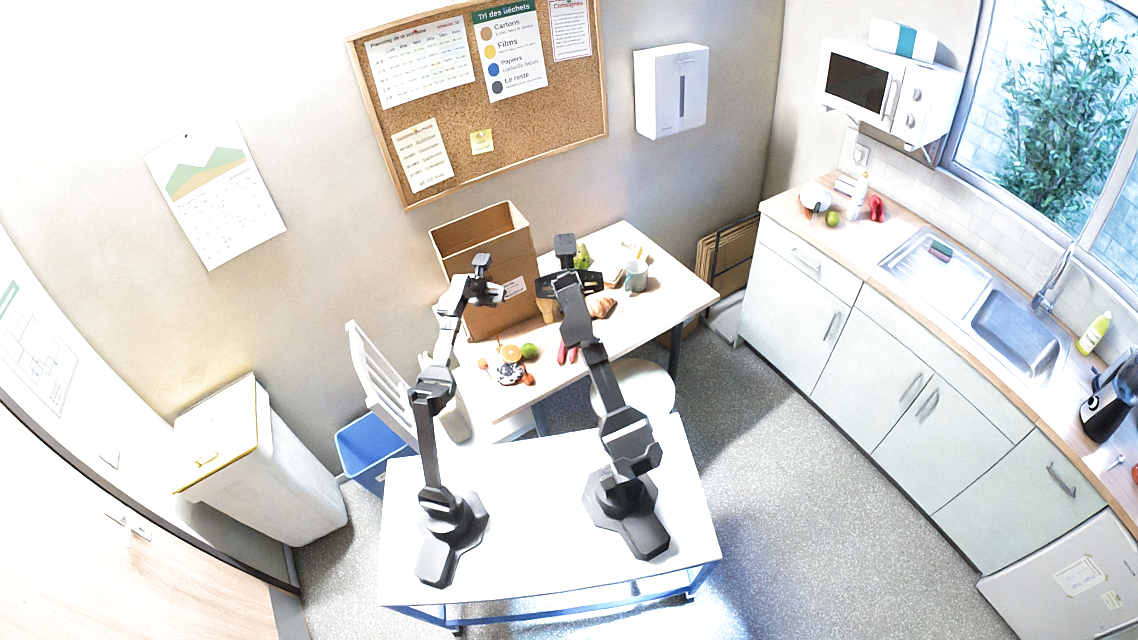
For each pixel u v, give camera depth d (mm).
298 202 1147
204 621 901
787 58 1770
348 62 988
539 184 1601
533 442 1321
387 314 1578
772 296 1887
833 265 1499
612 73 1453
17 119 415
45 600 360
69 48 447
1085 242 928
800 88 1804
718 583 1548
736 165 2121
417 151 1262
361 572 1661
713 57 1620
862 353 1538
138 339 1013
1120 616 555
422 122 1213
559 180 1637
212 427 1185
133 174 773
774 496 1763
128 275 899
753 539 1650
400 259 1475
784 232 1652
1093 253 915
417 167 1295
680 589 1383
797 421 1996
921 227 1510
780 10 1610
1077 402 871
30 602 311
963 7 941
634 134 1681
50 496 524
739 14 1531
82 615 453
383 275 1473
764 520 1698
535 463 1272
